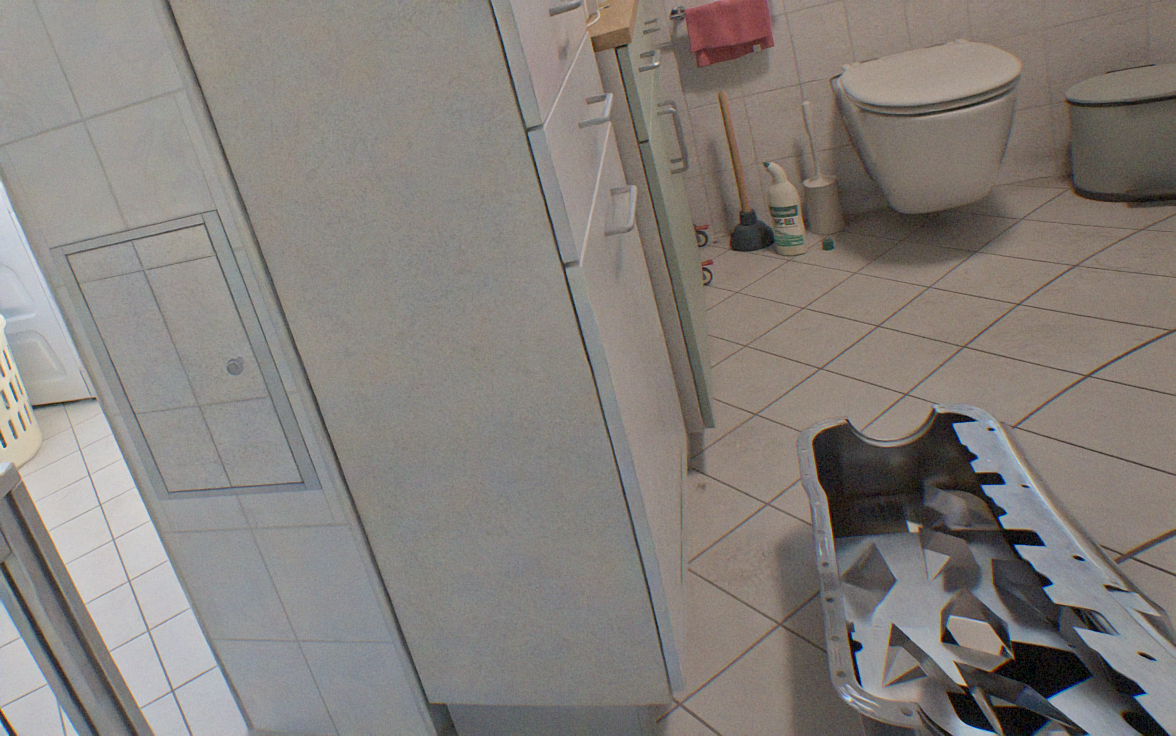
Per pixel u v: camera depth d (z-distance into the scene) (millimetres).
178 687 1545
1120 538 1194
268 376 1105
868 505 1323
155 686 1564
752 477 1562
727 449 1663
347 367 1067
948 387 1578
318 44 928
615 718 1138
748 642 1223
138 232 1094
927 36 2194
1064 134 2161
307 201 1002
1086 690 951
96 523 2202
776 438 1640
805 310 2034
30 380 3058
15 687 1676
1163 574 1147
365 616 1202
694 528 1494
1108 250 1820
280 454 1145
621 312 1118
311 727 1331
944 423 1256
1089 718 928
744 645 1221
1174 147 1910
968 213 2175
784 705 1103
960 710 1029
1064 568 955
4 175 1138
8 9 1042
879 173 2062
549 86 956
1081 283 1736
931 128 1815
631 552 1022
